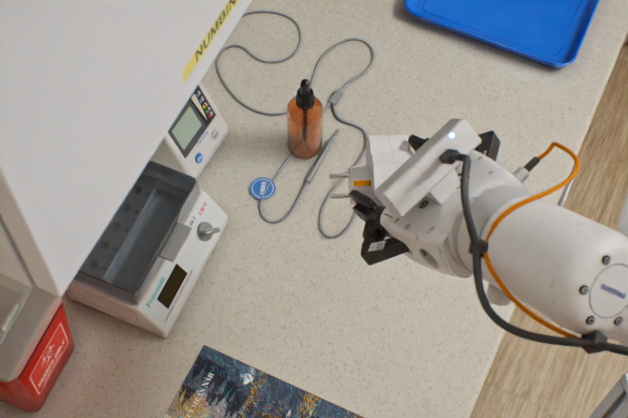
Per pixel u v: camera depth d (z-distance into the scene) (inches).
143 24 23.32
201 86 49.91
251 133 52.86
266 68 54.83
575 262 26.77
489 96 54.17
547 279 27.30
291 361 47.01
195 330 47.66
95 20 21.09
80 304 48.20
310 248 49.77
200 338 47.48
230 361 46.95
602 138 94.46
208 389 46.30
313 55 55.28
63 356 45.80
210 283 48.81
